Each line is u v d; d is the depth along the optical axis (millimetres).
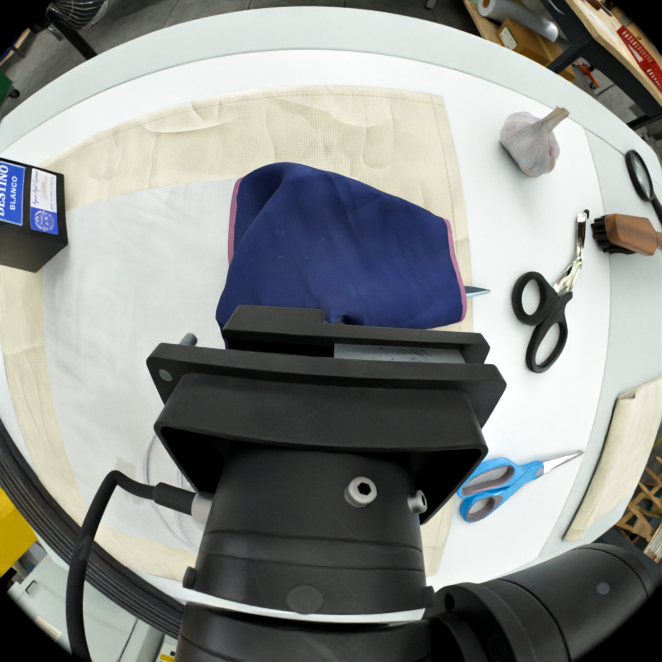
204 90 168
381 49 174
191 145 170
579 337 209
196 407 60
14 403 170
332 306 146
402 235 180
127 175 168
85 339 175
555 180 195
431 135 182
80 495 185
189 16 878
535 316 193
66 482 182
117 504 188
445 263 185
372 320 151
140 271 176
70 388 176
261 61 169
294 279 156
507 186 192
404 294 171
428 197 186
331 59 173
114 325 177
